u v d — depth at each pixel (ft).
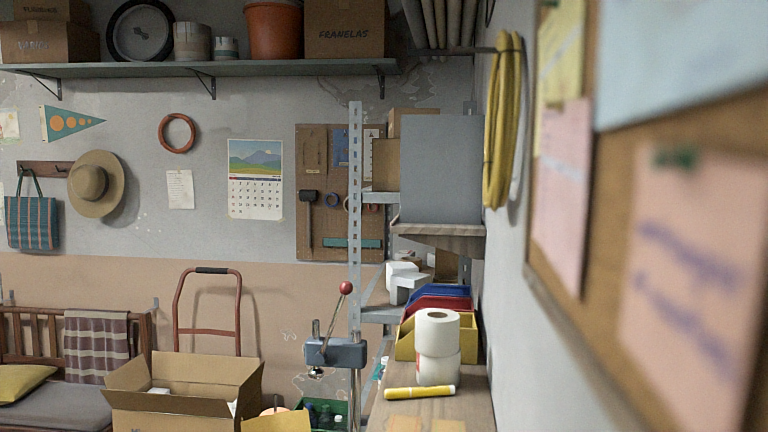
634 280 0.584
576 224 0.865
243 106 8.250
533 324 1.512
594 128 0.760
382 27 6.889
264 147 8.275
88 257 8.970
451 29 5.466
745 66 0.371
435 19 5.422
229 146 8.349
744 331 0.365
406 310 3.959
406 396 2.727
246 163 8.348
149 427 7.111
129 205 8.740
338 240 8.162
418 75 7.808
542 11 1.348
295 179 8.205
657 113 0.573
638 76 0.589
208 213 8.557
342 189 8.118
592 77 0.845
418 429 2.260
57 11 7.666
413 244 8.136
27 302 9.252
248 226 8.486
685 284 0.458
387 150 4.704
